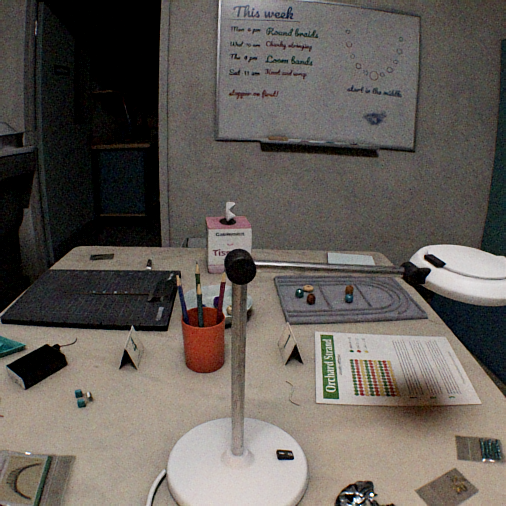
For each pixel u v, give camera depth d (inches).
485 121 85.31
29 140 87.63
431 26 77.57
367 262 43.84
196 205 92.67
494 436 18.00
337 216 93.92
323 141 87.12
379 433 19.37
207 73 82.22
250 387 23.47
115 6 144.66
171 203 92.41
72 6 105.12
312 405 21.87
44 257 99.41
